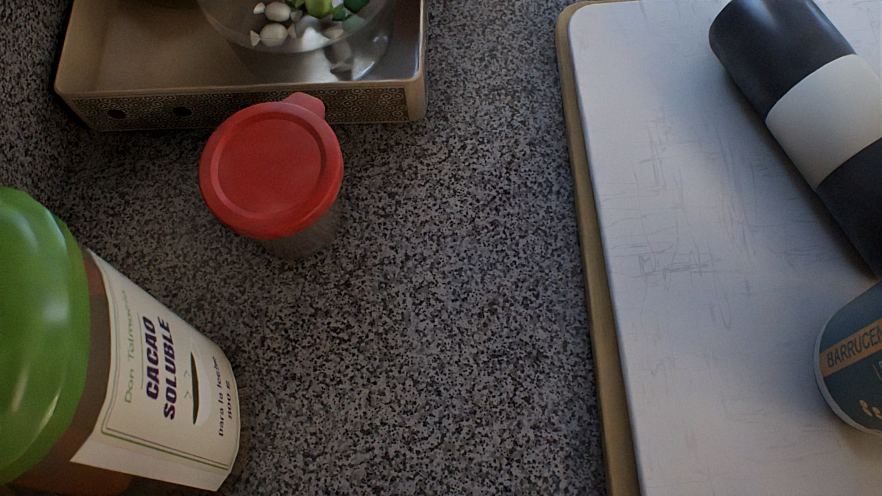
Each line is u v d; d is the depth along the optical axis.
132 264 0.432
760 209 0.396
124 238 0.438
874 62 0.424
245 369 0.406
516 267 0.417
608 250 0.393
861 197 0.349
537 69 0.461
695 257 0.389
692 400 0.363
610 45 0.437
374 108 0.436
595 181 0.408
